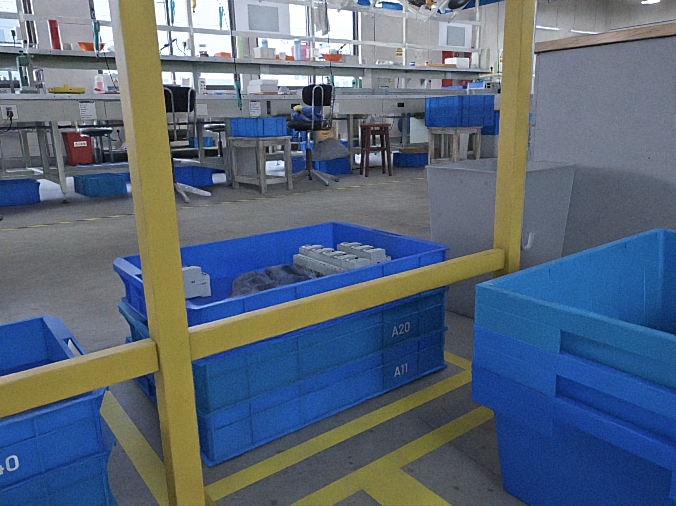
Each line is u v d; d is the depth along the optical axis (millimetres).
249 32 5152
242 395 918
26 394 611
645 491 637
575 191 1628
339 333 1025
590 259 912
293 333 951
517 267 1132
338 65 5613
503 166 1080
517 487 804
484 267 1077
